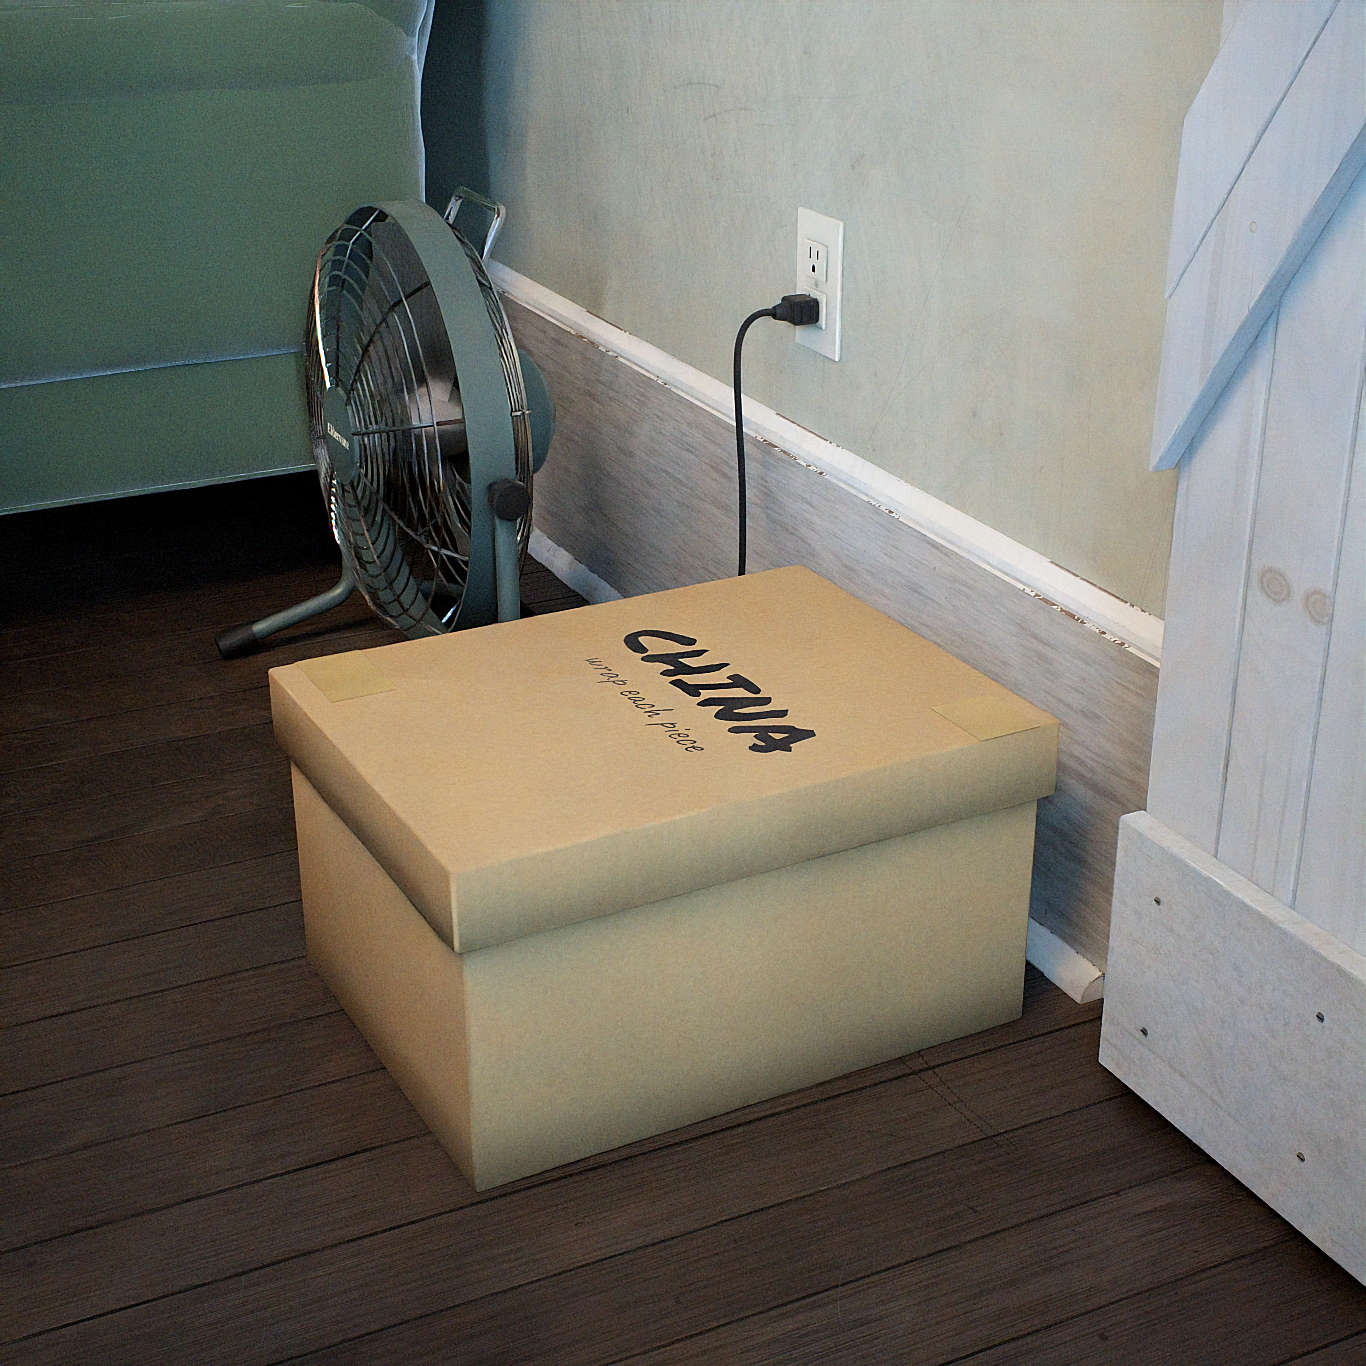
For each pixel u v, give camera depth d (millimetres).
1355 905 1200
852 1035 1431
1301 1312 1224
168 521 2472
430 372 1832
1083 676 1480
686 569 2046
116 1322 1219
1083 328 1437
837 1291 1242
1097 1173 1343
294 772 1510
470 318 1696
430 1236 1288
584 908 1275
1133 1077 1398
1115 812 1475
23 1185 1335
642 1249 1277
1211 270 1183
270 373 2095
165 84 1934
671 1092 1372
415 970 1345
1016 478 1542
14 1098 1420
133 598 2250
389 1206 1315
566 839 1257
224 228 2009
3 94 1876
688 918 1327
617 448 2143
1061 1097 1419
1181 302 1211
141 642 2140
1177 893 1317
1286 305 1162
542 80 2191
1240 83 1135
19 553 2375
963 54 1505
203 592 2265
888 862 1391
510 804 1299
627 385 2092
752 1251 1275
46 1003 1527
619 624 1563
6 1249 1278
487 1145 1315
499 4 2258
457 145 2447
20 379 1984
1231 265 1168
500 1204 1316
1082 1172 1344
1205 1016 1314
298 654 2110
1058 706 1514
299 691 1454
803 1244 1281
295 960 1580
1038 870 1578
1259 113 1126
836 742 1378
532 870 1247
